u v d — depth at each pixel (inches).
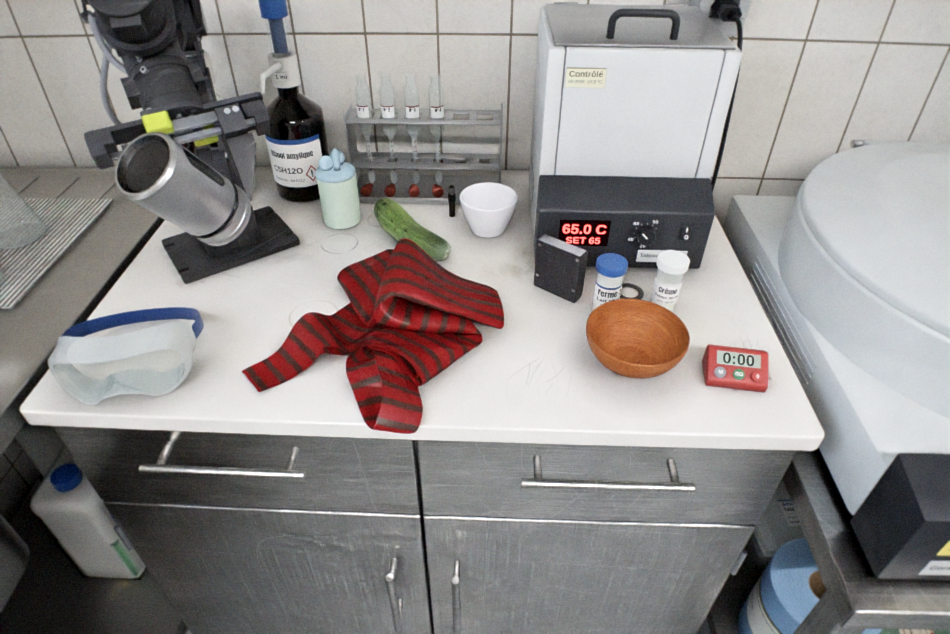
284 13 35.75
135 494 33.26
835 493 28.84
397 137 44.65
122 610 47.12
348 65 41.50
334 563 36.97
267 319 32.70
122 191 19.76
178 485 32.49
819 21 38.33
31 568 49.67
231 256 36.50
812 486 29.15
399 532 34.40
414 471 30.74
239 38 40.63
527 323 32.36
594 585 37.31
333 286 34.87
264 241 37.71
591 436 27.03
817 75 40.46
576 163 33.72
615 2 38.27
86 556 46.81
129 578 48.61
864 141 39.19
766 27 38.74
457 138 44.50
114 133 22.09
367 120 40.21
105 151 21.39
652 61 30.09
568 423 27.19
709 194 33.52
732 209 41.91
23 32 40.81
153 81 22.26
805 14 38.12
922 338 26.21
